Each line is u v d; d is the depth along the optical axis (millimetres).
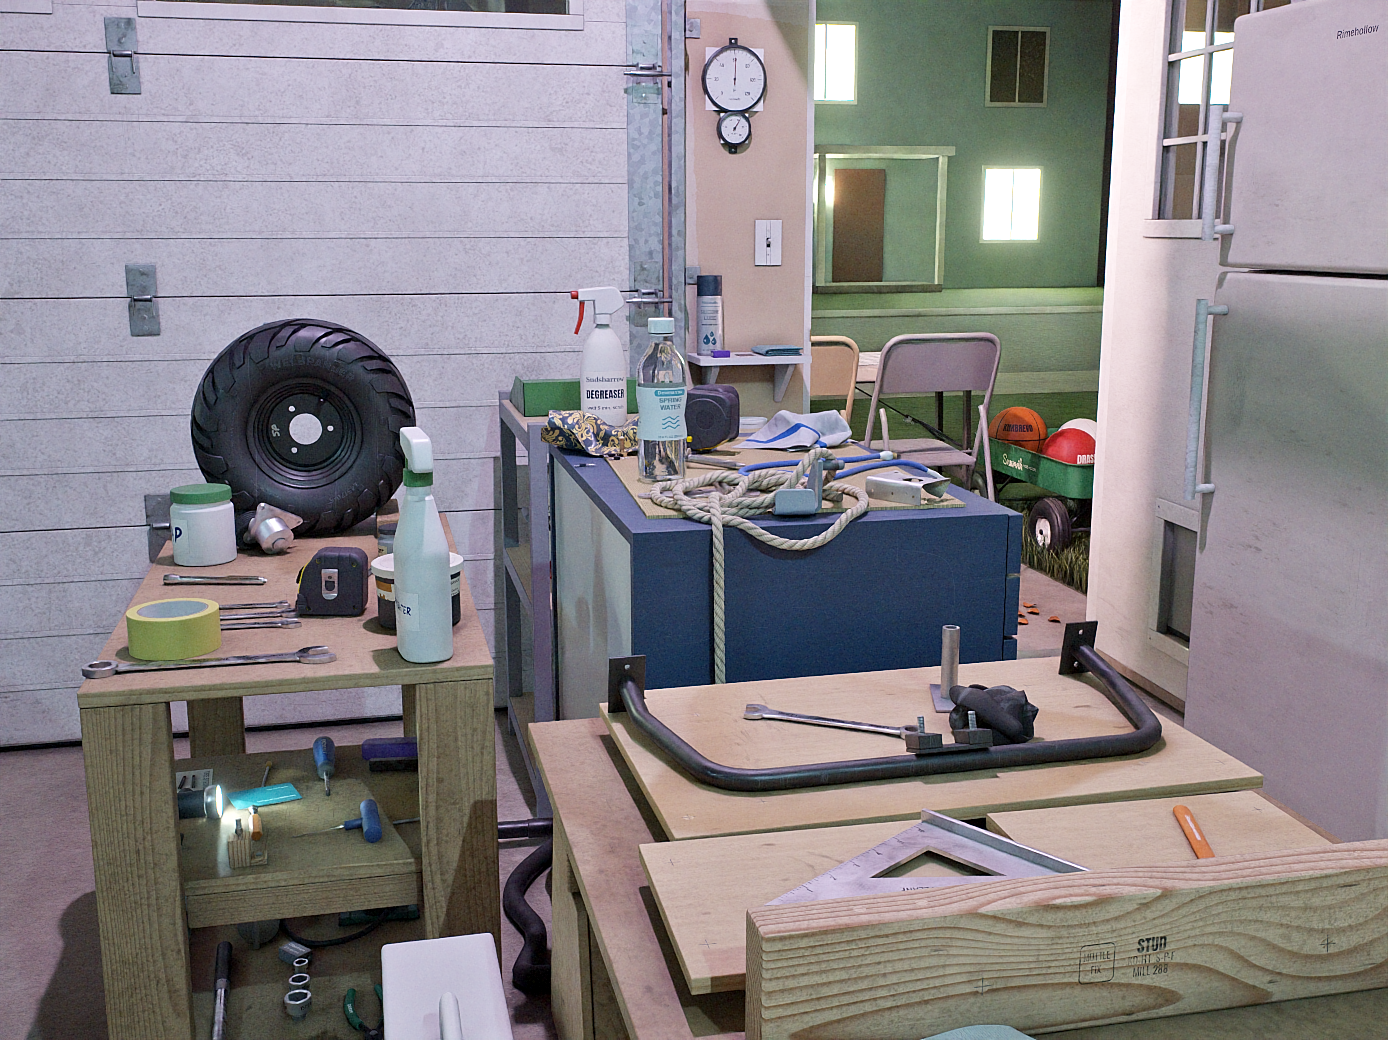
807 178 3657
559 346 3543
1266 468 2578
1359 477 2339
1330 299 2388
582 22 3401
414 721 2527
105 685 1571
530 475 2832
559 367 3556
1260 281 2570
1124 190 3830
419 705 1638
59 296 3263
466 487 3563
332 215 3363
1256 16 2548
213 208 3300
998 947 871
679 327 3539
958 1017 874
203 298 3334
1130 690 1377
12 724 3423
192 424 2247
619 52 3439
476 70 3372
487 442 3552
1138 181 3755
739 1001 931
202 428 2236
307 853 1728
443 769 1660
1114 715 1378
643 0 3426
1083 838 1103
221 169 3288
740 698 1429
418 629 1632
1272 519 2568
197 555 2108
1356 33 2299
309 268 3374
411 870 1715
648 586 1556
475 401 3523
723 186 3611
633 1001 931
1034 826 1125
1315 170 2410
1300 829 1119
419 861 1715
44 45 3157
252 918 1682
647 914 1048
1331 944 928
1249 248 2596
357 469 2294
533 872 2748
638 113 3475
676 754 1236
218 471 2240
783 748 1292
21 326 3257
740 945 940
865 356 5523
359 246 3390
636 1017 912
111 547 3398
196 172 3277
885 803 1169
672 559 1556
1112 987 895
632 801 1252
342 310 3410
